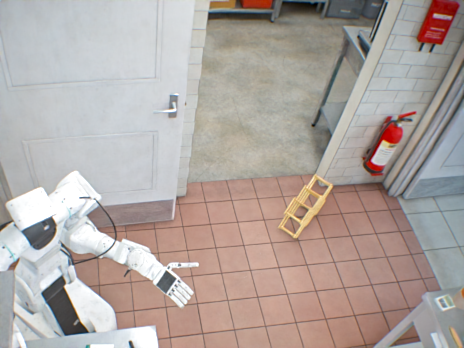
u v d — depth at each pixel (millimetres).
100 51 2071
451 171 3369
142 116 2428
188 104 2688
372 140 3212
